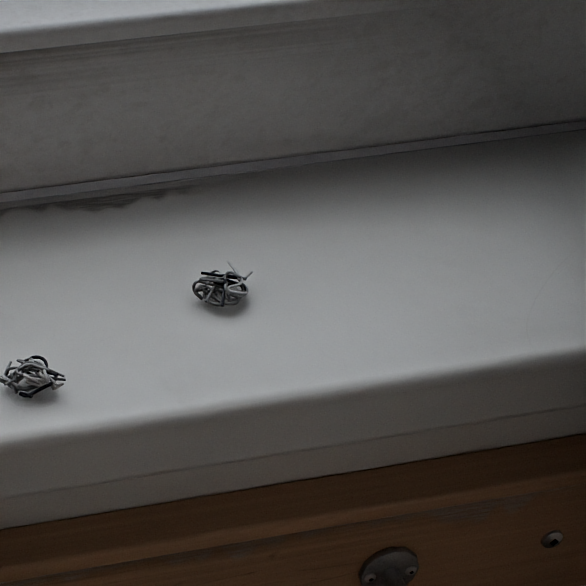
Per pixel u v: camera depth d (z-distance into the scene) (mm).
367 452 470
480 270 419
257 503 462
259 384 380
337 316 402
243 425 378
